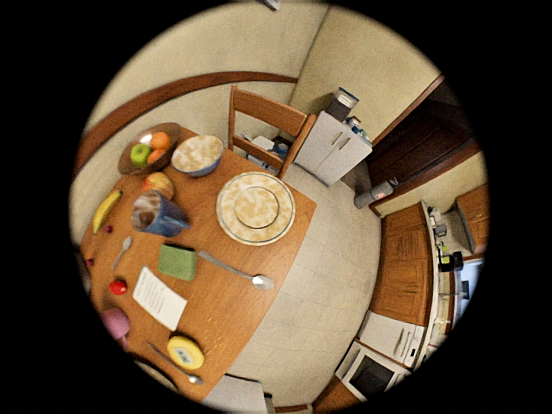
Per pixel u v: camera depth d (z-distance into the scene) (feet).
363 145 2.463
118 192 0.404
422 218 2.637
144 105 0.348
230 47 0.503
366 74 1.281
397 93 1.166
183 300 0.443
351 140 2.567
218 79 0.832
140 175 0.489
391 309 2.013
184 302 0.440
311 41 1.006
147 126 0.536
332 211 4.299
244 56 0.758
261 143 2.963
